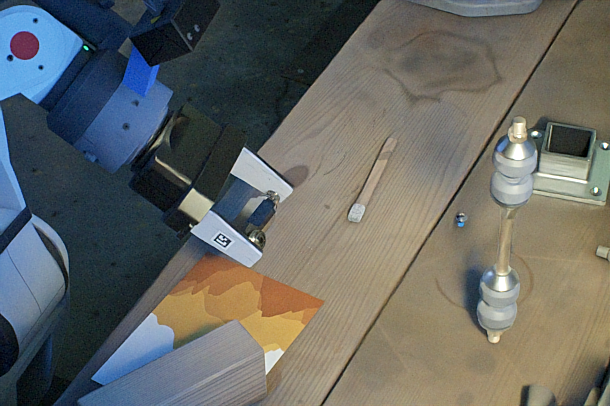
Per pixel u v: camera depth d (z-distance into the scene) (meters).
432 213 1.350
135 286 2.470
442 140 1.427
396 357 1.221
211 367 1.136
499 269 1.167
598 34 1.552
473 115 1.455
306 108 1.467
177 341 1.237
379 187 1.378
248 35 2.995
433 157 1.409
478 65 1.515
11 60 1.127
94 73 1.157
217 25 3.022
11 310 1.548
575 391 1.191
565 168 1.363
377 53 1.533
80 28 1.181
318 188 1.378
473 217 1.346
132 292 2.460
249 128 2.774
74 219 2.595
